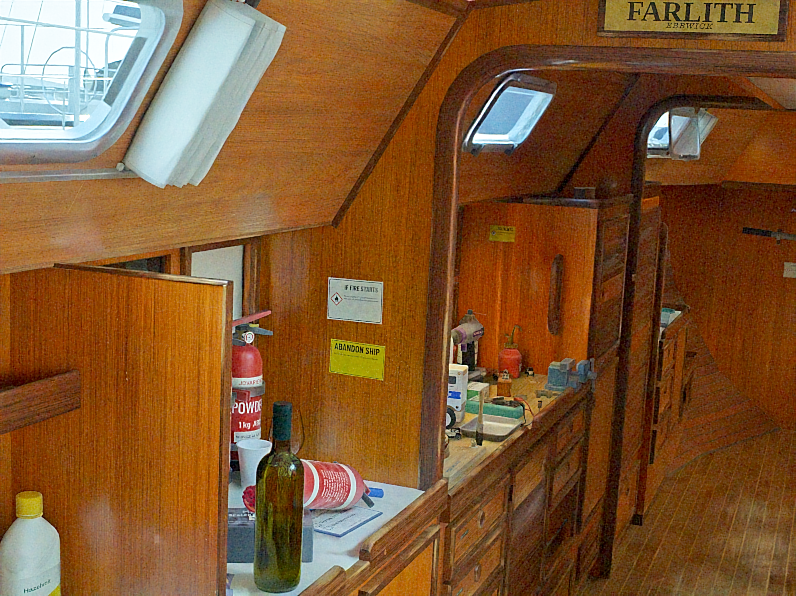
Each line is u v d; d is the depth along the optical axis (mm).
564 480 3368
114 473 1481
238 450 2205
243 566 1839
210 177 1696
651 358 4637
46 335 1494
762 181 5621
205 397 1415
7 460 1533
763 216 6423
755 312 6504
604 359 3862
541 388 3420
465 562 2431
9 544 1433
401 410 2276
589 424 3623
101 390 1472
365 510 2127
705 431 6045
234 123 1469
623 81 3815
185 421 1430
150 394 1444
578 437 3466
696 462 5766
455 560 2383
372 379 2291
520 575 2958
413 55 2066
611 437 4047
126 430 1465
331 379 2325
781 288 6435
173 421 1437
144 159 1421
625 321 4043
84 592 1524
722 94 3833
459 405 2891
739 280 6515
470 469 2567
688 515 4939
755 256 6466
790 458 5916
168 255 2035
